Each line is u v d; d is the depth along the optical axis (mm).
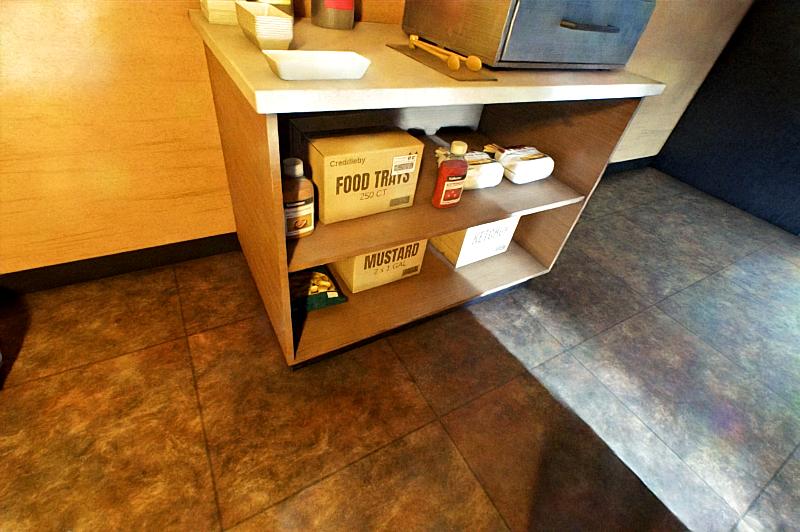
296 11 1143
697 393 1313
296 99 581
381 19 1283
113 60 1003
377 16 1270
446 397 1169
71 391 1030
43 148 1045
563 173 1397
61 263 1257
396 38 1066
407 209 1105
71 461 901
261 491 905
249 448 977
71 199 1157
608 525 949
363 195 992
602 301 1635
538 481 1010
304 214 889
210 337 1225
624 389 1284
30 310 1213
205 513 857
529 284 1659
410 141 1000
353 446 1016
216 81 987
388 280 1356
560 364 1332
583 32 927
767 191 2476
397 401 1137
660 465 1090
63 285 1304
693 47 2317
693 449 1144
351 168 918
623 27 986
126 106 1080
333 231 970
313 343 1118
